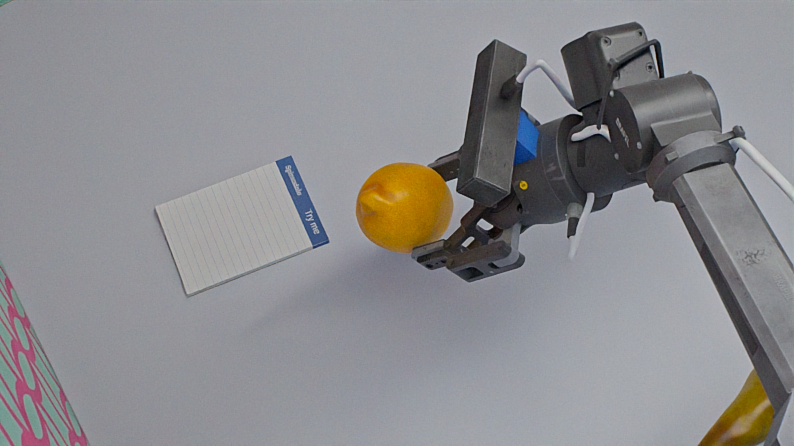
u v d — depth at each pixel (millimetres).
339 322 983
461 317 984
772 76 1110
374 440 930
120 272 1007
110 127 1084
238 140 1075
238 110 1092
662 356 965
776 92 1101
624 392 949
